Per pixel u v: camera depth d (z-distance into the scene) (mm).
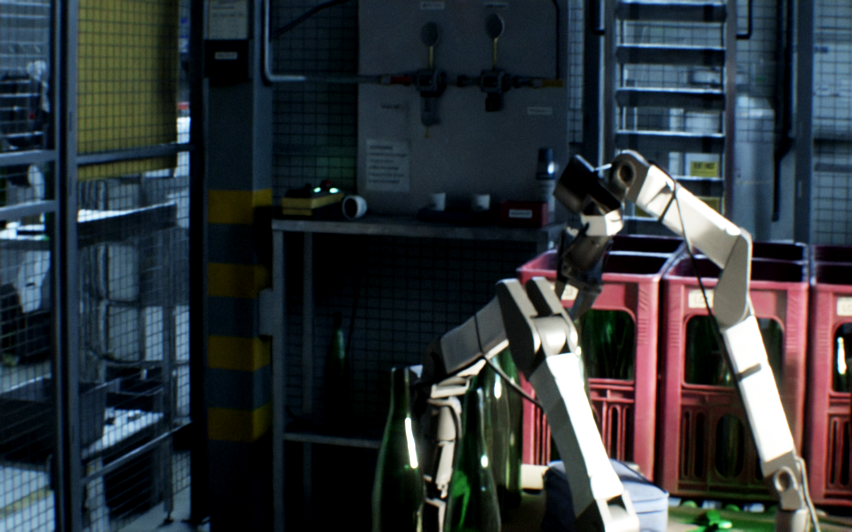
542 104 5125
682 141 4757
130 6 5016
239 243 5182
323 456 5519
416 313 5388
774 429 2559
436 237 4899
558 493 2701
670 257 3334
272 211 5504
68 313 4490
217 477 5267
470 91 5187
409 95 5245
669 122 8145
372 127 5288
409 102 5247
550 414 2317
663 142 4773
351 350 5462
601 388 3048
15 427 4855
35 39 9840
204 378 5560
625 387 3026
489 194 5195
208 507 5619
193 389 5551
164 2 5177
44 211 4355
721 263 2554
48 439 4826
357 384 5465
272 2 5210
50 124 4408
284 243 5062
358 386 5464
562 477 2704
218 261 5207
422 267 5318
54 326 4451
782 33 8543
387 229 4940
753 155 8033
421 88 5152
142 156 5112
